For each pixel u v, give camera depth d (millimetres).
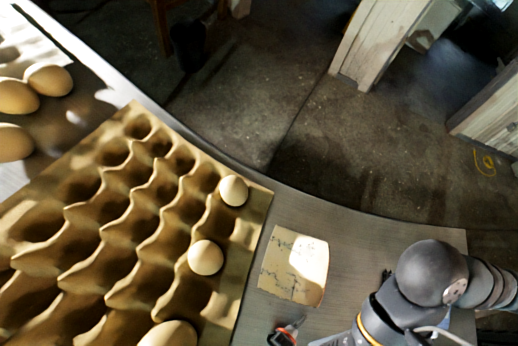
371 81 1633
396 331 76
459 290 107
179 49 556
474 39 6259
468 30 6070
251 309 90
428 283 103
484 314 691
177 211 92
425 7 1280
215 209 134
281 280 139
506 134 2193
